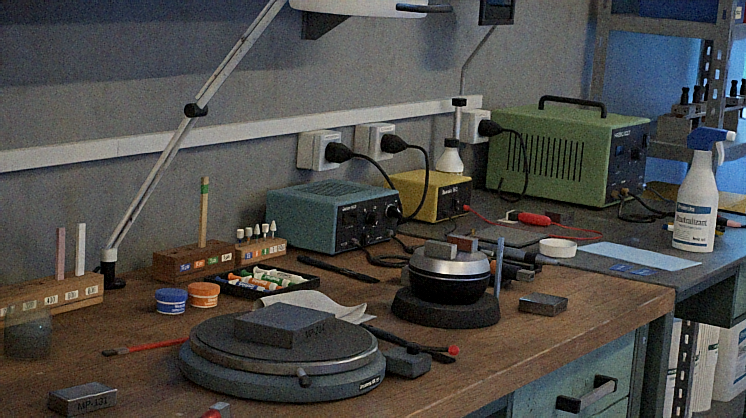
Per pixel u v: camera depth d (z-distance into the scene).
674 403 3.773
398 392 1.818
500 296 2.349
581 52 3.776
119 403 1.704
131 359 1.877
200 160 2.486
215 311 2.138
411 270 2.178
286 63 2.656
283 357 1.759
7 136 2.094
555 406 2.194
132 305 2.140
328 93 2.791
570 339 2.125
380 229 2.661
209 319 1.905
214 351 1.772
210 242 2.399
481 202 3.187
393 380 1.865
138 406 1.698
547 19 3.569
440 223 2.919
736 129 4.021
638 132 3.274
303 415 1.707
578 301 2.352
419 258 2.166
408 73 3.037
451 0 3.143
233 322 1.898
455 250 2.156
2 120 2.080
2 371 1.792
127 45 2.281
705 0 3.647
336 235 2.536
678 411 4.023
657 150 3.713
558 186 3.222
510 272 2.401
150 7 2.312
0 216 2.108
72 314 2.069
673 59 4.363
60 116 2.179
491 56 3.346
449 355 1.995
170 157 2.152
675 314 2.961
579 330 2.173
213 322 1.892
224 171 2.549
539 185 3.247
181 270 2.290
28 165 2.114
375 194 2.639
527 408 2.105
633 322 2.338
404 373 1.868
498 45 3.367
